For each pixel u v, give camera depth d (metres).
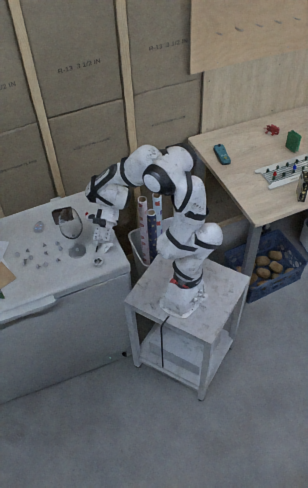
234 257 2.884
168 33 1.923
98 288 1.970
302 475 2.134
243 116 2.440
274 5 1.972
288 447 2.226
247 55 2.131
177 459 2.223
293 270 2.695
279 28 2.079
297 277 2.824
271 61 2.229
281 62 2.258
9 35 1.668
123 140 2.275
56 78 1.884
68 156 2.213
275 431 2.282
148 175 1.503
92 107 2.068
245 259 2.287
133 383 2.488
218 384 2.461
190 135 2.429
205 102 2.268
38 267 1.927
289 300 2.766
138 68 1.999
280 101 2.462
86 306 2.034
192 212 1.581
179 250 1.710
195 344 2.343
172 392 2.446
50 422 2.366
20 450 2.275
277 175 2.165
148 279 2.074
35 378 2.338
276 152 2.285
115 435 2.313
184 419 2.350
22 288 1.877
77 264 1.941
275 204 2.064
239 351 2.576
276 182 2.136
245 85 2.284
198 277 1.893
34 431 2.338
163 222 2.603
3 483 2.170
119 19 1.784
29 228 2.079
